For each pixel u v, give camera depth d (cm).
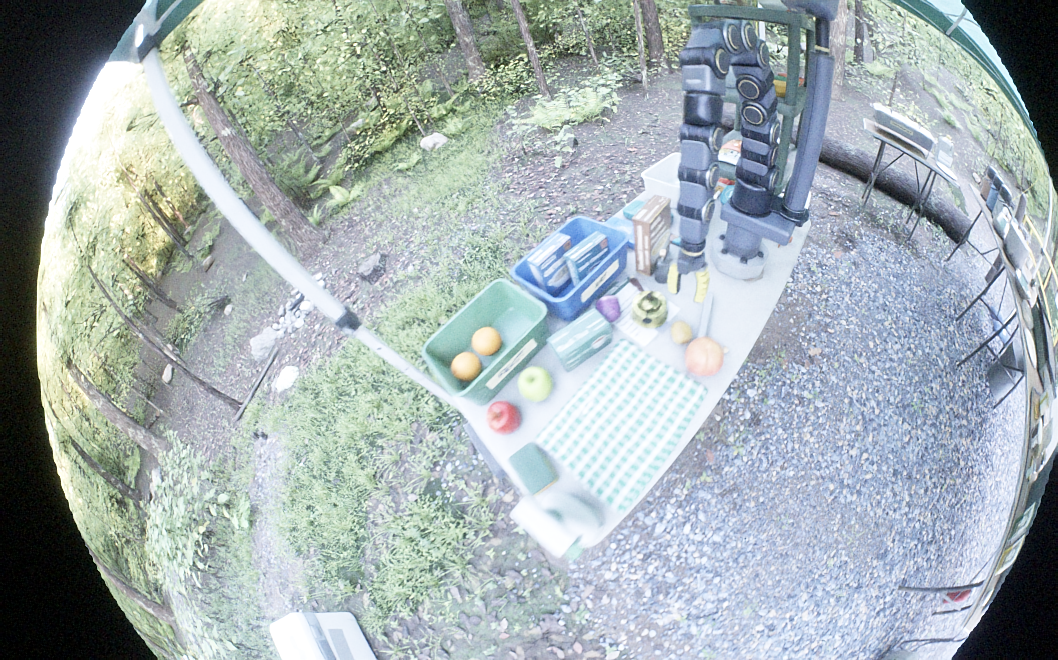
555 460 55.0
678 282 52.6
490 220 263.0
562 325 74.6
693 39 24.8
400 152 513.4
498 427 56.1
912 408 74.8
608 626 76.0
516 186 295.2
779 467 93.0
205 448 205.6
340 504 127.6
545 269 71.4
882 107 89.9
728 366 56.0
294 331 271.6
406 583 95.3
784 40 436.0
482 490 122.7
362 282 267.8
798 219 49.7
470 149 433.7
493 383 63.6
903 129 77.9
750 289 65.0
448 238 268.8
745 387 118.1
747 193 51.8
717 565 79.4
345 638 67.9
